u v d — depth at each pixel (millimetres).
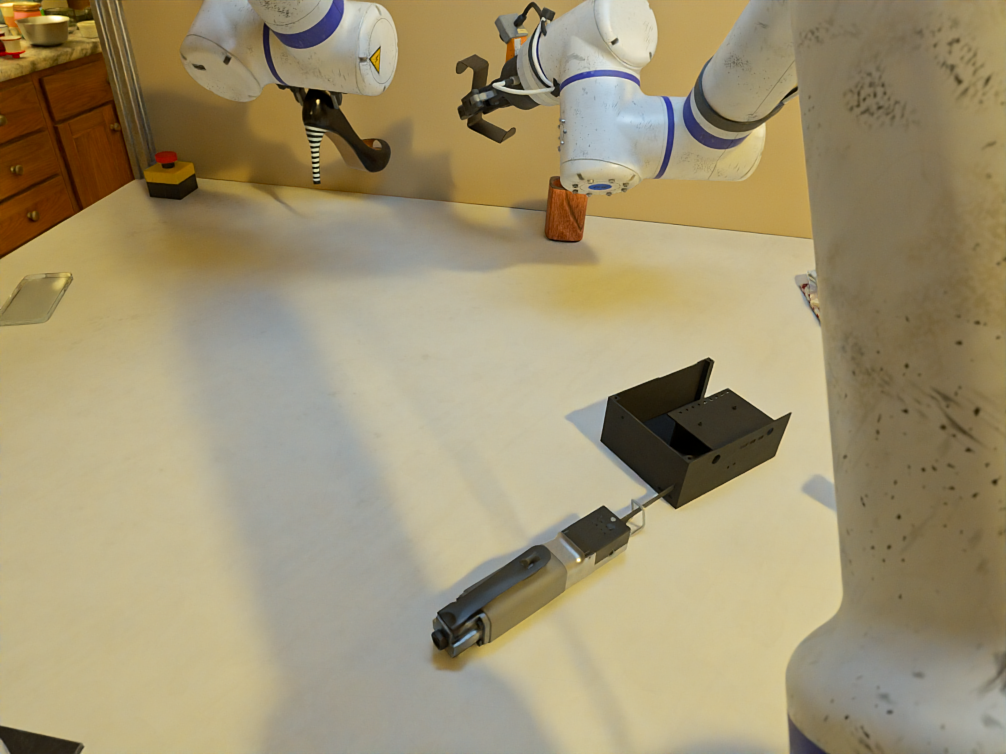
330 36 714
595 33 771
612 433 753
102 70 2543
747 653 563
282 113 1302
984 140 174
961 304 174
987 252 171
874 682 178
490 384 858
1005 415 165
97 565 603
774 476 743
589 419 810
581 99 790
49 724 485
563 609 591
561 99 822
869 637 192
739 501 709
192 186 1336
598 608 593
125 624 556
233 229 1203
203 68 781
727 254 1216
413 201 1350
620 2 770
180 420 772
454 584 607
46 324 923
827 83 218
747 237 1284
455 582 609
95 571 597
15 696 500
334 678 528
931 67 184
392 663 541
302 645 550
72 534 630
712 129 744
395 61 800
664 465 690
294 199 1331
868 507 197
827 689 189
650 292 1082
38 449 721
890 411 190
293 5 655
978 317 171
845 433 210
